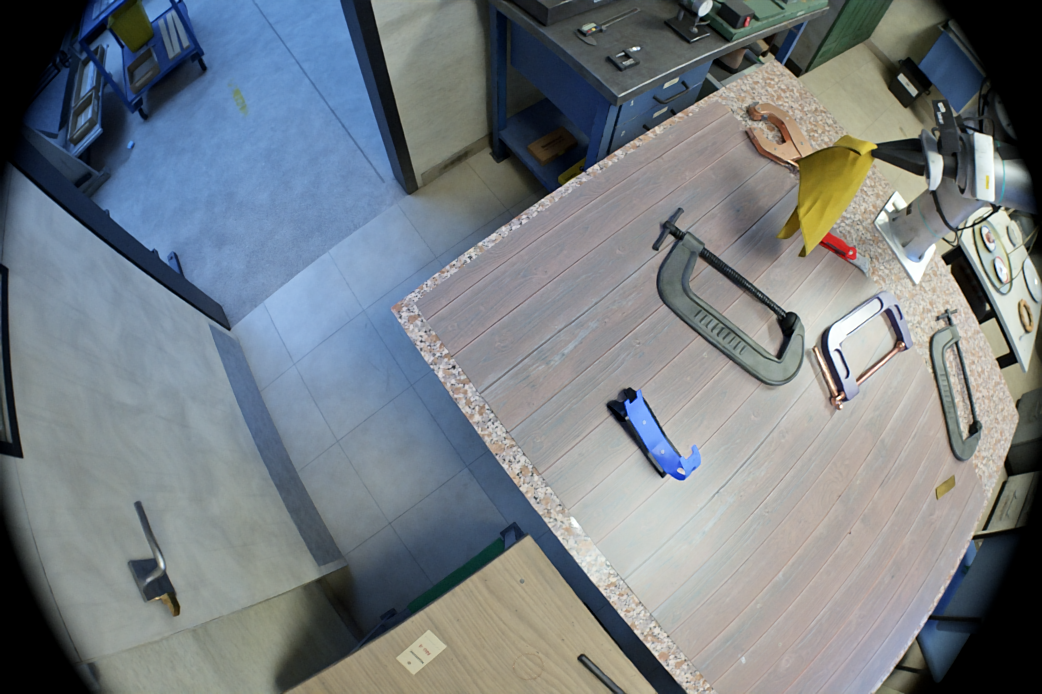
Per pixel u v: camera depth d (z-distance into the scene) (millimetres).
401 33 1164
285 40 2169
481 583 798
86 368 657
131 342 883
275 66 2108
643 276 925
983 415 857
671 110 1315
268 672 834
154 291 1120
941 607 1002
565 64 1123
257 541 1020
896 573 758
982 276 1075
